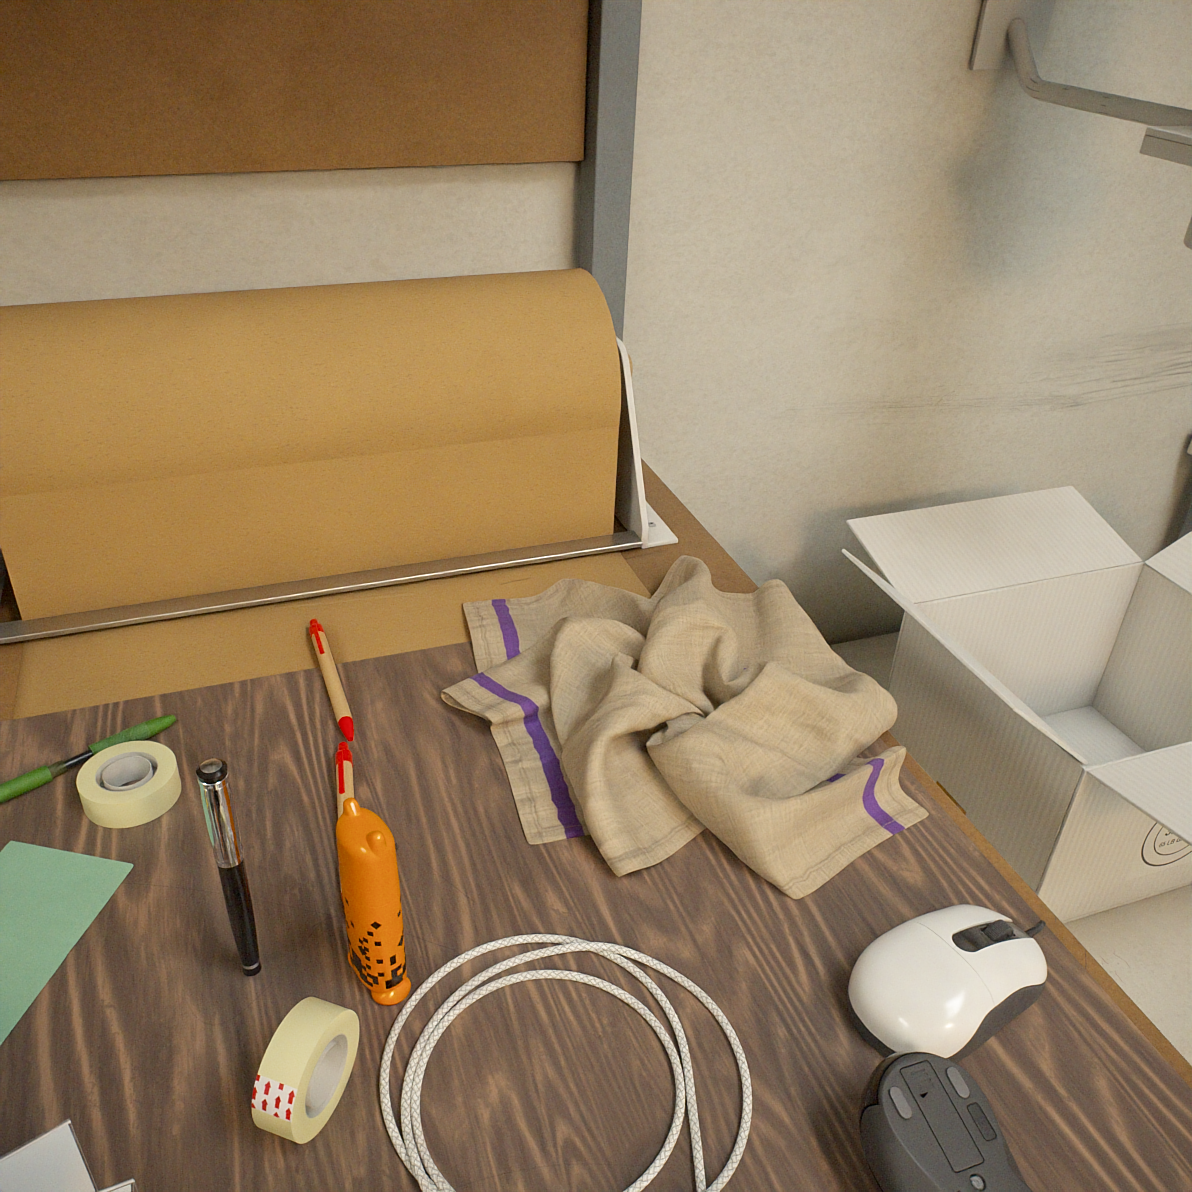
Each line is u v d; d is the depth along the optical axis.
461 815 0.632
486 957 0.547
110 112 0.811
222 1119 0.470
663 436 1.161
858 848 0.619
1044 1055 0.510
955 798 1.063
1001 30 1.037
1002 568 1.150
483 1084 0.488
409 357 0.785
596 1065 0.498
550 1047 0.505
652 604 0.770
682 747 0.627
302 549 0.819
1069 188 1.171
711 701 0.712
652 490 1.002
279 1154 0.457
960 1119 0.442
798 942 0.562
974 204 1.141
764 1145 0.468
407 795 0.645
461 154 0.913
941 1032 0.490
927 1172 0.422
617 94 0.907
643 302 1.070
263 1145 0.460
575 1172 0.455
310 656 0.762
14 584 0.757
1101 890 1.002
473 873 0.594
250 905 0.508
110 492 0.746
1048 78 1.092
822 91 1.018
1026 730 0.948
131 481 0.747
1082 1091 0.495
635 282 1.055
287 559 0.819
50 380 0.713
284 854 0.601
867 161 1.072
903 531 1.173
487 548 0.875
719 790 0.602
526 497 0.863
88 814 0.616
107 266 0.888
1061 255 1.215
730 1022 0.520
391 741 0.686
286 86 0.842
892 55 1.023
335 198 0.920
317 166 0.880
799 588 1.348
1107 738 1.239
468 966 0.542
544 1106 0.480
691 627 0.713
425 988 0.526
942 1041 0.490
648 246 1.040
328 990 0.527
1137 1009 0.536
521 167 0.960
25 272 0.869
